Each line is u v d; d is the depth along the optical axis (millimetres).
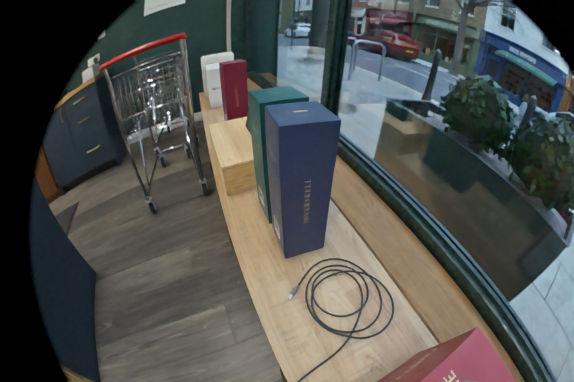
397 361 394
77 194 1279
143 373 641
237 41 1512
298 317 443
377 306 471
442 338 425
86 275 766
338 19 580
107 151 1375
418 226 603
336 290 490
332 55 683
